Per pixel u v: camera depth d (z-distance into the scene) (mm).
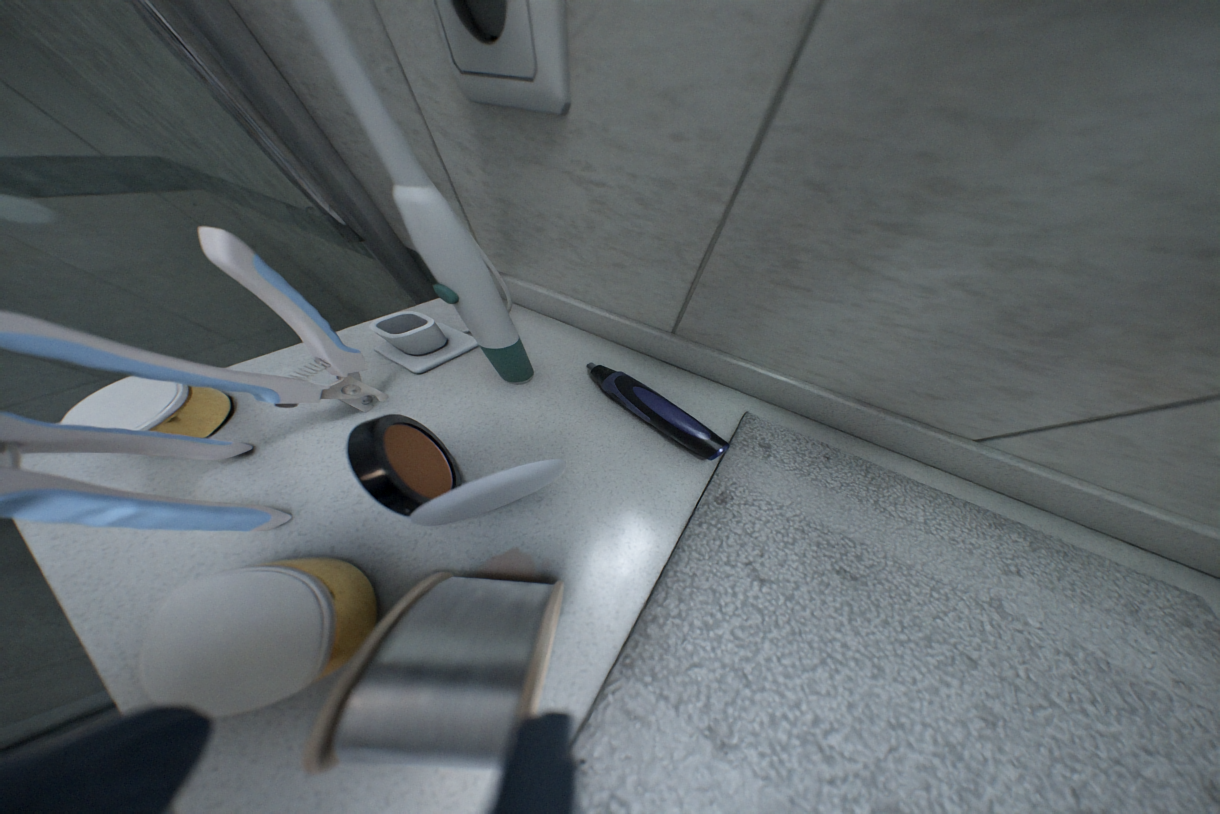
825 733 100
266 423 170
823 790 91
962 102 82
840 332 157
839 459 189
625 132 129
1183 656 128
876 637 121
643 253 178
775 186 118
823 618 124
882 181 102
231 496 139
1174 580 156
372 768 88
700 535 144
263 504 138
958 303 121
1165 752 105
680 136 120
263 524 124
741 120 107
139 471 143
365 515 139
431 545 133
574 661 110
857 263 127
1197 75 64
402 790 86
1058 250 95
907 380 162
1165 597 145
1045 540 162
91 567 115
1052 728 107
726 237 145
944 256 111
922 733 102
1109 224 86
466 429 181
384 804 84
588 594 125
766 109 102
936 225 105
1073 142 78
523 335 261
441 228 99
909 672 114
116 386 150
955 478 192
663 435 194
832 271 134
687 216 146
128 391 148
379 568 124
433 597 92
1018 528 165
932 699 109
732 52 95
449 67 143
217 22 175
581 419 196
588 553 137
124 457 147
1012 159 85
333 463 156
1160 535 154
